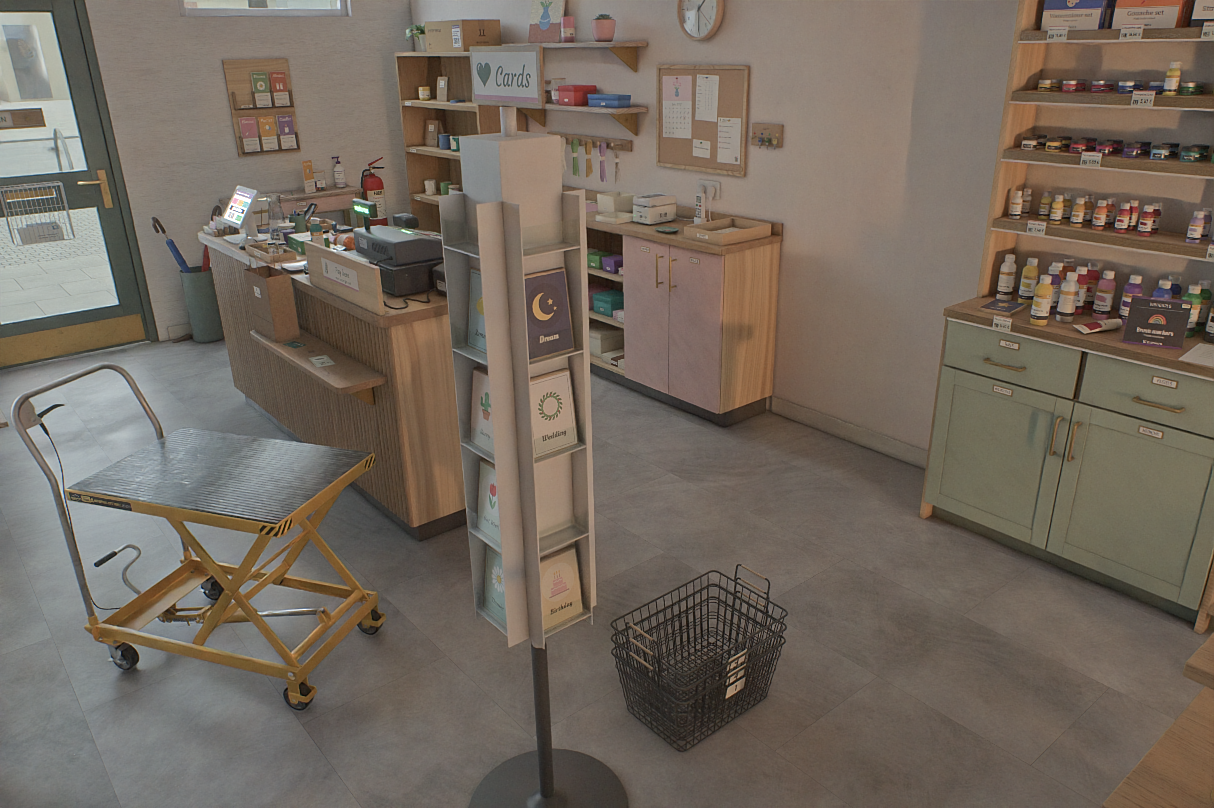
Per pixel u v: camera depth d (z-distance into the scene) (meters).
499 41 5.455
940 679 2.640
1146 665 2.681
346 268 3.131
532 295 1.627
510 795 2.227
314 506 2.422
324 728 2.497
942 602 2.997
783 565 3.226
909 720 2.484
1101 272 3.139
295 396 4.011
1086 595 3.019
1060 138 3.011
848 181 3.856
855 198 3.851
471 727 2.490
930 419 3.843
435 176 6.318
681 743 2.419
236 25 5.596
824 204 3.984
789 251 4.206
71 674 2.734
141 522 3.607
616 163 4.920
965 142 3.409
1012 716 2.491
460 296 1.704
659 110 4.615
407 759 2.383
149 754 2.417
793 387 4.405
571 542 1.903
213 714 2.558
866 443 4.129
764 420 4.452
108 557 2.937
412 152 6.156
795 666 2.706
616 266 4.732
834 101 3.808
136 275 5.655
